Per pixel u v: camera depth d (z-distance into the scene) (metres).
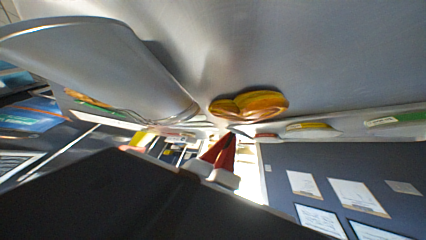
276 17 0.077
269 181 1.212
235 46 0.100
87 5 0.081
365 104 0.168
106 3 0.079
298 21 0.078
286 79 0.134
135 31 0.096
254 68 0.123
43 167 1.133
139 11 0.082
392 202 0.759
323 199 0.923
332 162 1.068
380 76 0.116
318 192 0.958
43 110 1.030
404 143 0.929
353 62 0.104
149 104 0.105
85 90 0.081
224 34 0.091
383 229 0.699
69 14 0.088
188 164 0.057
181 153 1.950
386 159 0.913
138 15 0.084
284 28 0.083
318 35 0.085
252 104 0.151
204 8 0.076
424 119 0.155
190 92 0.186
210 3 0.073
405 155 0.879
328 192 0.938
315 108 0.196
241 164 4.421
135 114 0.121
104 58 0.066
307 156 1.207
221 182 0.054
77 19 0.052
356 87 0.135
